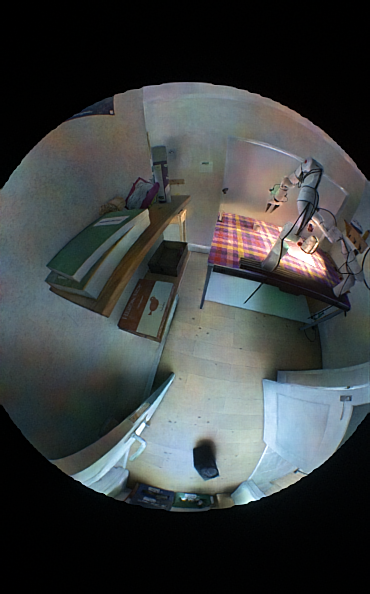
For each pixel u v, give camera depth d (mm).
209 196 1213
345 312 692
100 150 123
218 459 529
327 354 899
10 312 68
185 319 1420
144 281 528
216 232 973
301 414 374
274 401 713
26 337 104
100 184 199
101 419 311
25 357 91
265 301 1262
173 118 362
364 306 435
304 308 1179
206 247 1969
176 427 790
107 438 110
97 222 198
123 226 165
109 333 405
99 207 235
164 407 909
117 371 472
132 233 195
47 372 143
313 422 236
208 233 1723
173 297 533
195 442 686
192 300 1558
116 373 463
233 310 1462
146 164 318
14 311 79
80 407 221
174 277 597
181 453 604
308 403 371
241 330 1318
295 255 822
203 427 783
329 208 574
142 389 825
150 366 963
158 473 393
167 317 483
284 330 1270
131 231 190
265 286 1378
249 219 1180
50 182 72
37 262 124
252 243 887
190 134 555
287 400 572
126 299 490
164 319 461
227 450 593
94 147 101
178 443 681
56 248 161
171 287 504
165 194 321
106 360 393
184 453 604
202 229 1685
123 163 222
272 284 695
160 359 1178
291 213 932
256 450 522
